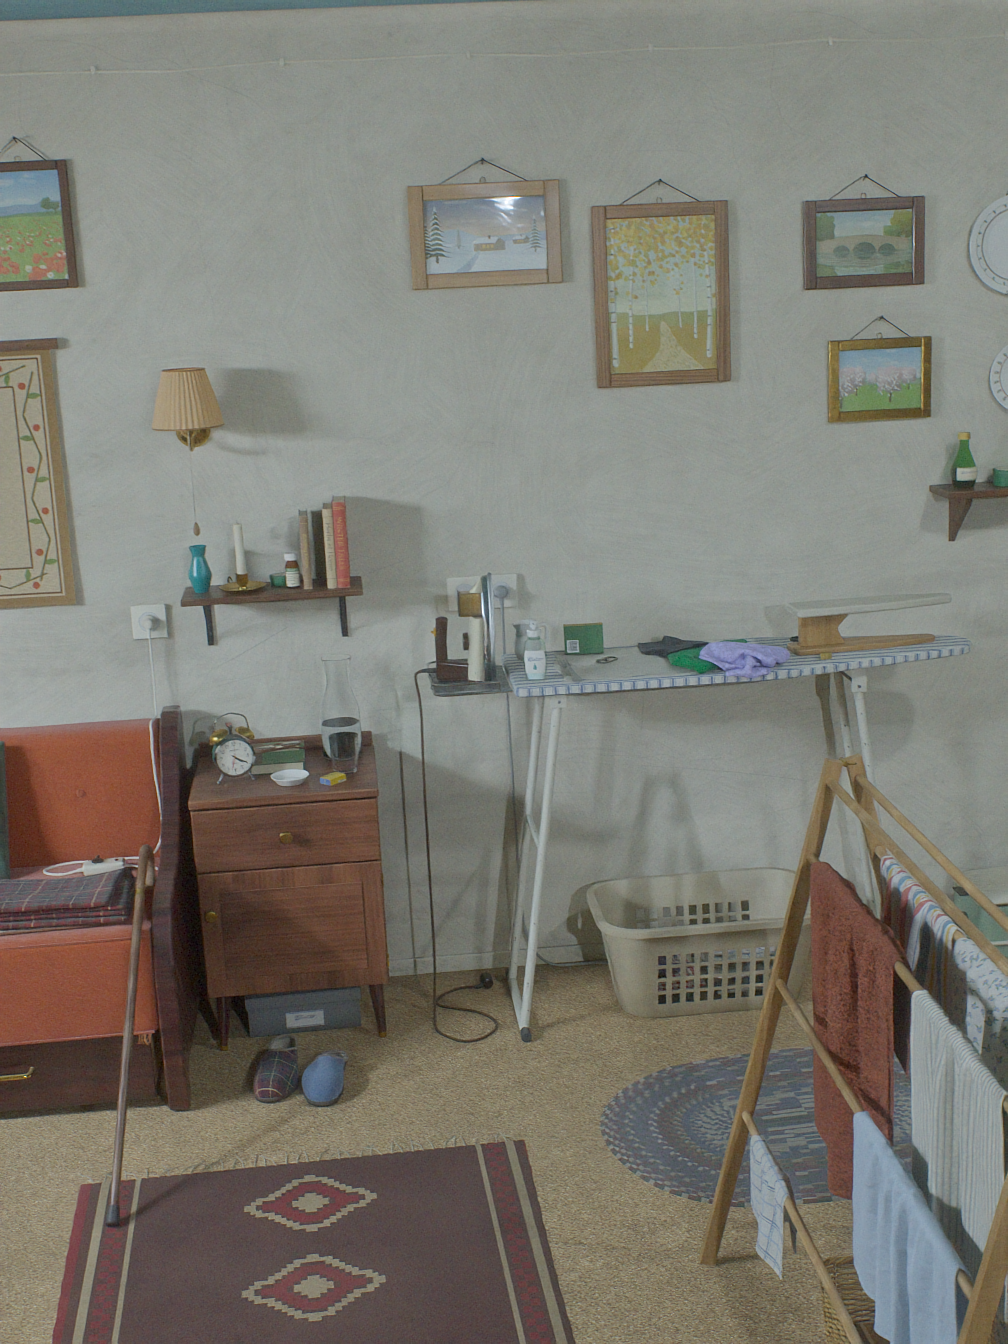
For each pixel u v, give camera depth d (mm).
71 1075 3929
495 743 4530
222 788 4159
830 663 4131
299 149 4147
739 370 4369
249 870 4131
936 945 2772
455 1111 3902
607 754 4566
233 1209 3534
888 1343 2978
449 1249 3358
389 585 4408
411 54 4122
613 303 4293
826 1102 3063
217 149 4129
